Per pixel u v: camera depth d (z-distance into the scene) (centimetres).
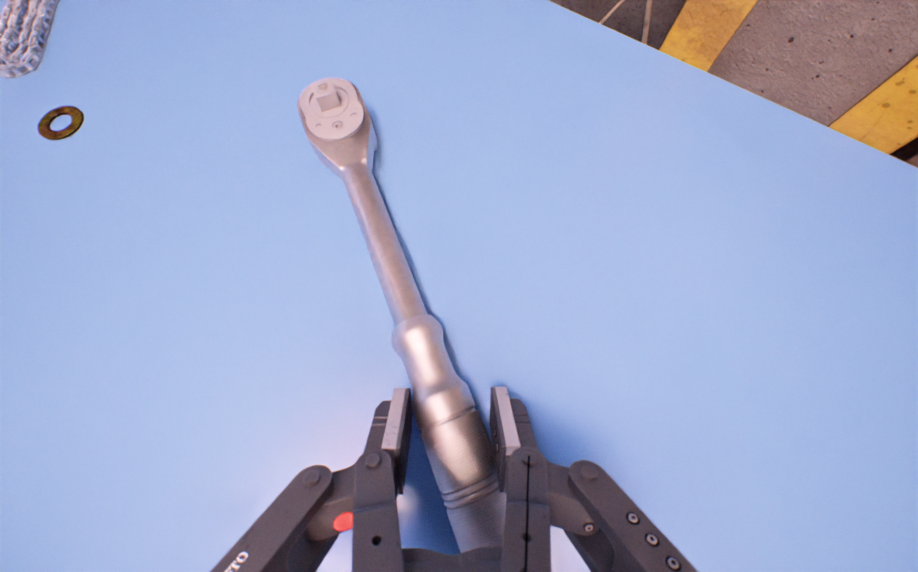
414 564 9.7
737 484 16.8
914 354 18.8
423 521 16.3
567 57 25.9
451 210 21.7
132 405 18.1
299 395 18.2
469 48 26.2
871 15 26.6
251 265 20.6
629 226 21.3
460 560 9.8
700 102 24.5
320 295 20.0
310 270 20.5
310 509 11.0
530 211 21.7
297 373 18.6
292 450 17.3
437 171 22.7
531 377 18.4
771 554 15.9
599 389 18.2
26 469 17.1
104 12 27.6
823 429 17.6
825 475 16.9
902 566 15.7
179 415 17.9
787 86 32.8
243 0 28.0
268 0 28.0
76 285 20.2
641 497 16.6
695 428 17.6
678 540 16.1
